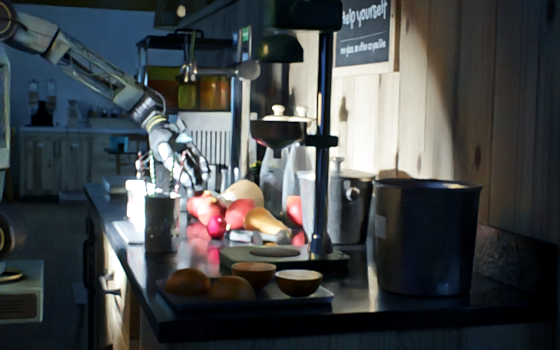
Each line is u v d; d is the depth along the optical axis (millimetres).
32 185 9719
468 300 1265
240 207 1918
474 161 1517
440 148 1646
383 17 1899
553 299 1271
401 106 1824
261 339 1138
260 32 2998
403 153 1813
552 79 1287
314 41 2407
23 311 1847
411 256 1273
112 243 1792
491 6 1463
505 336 1251
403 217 1273
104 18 10430
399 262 1286
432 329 1214
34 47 1961
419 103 1738
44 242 7040
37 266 2098
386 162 1901
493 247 1429
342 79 2182
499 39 1437
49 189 9778
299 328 1148
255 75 2337
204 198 2073
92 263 2736
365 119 2026
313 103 2412
